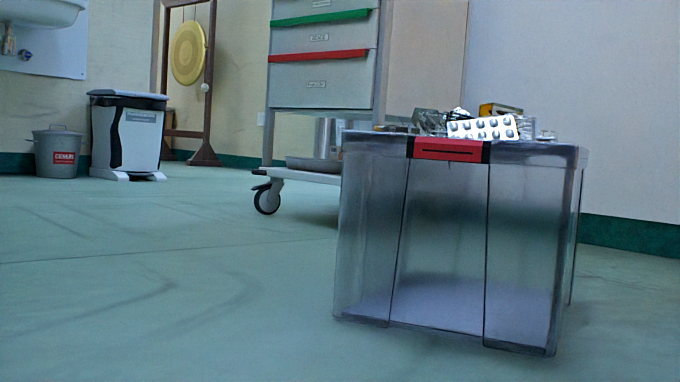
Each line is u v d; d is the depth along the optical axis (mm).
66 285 1064
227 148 5422
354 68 1916
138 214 2009
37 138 3079
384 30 1847
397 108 1917
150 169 3364
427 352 847
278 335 874
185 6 5868
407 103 1947
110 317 903
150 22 3634
